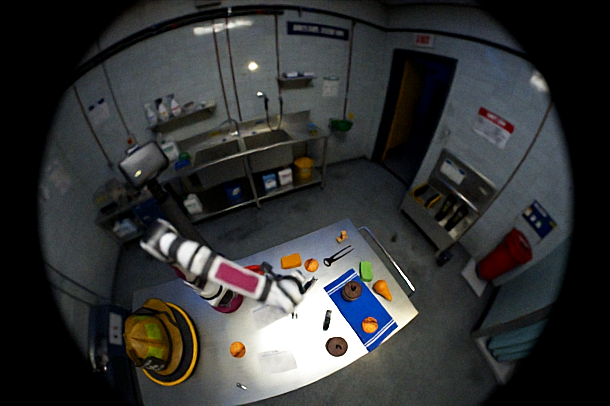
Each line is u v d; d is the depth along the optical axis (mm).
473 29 585
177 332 482
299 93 1925
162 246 227
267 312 650
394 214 2194
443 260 1492
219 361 472
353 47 1650
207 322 588
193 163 1516
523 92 504
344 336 575
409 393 725
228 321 606
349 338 567
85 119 718
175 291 669
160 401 251
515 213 963
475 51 736
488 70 735
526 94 483
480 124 1117
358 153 3197
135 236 1636
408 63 1783
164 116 1241
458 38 804
